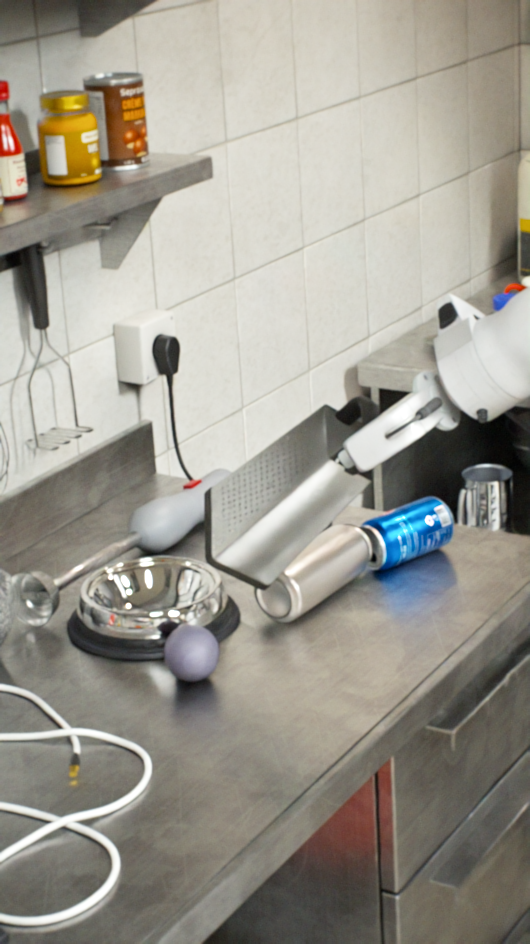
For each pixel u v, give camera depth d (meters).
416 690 1.842
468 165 3.259
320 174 2.799
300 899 1.981
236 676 1.894
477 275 3.364
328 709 1.814
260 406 2.742
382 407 2.994
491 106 3.308
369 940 1.946
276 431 2.795
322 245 2.837
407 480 3.117
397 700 1.823
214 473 2.323
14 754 1.763
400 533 2.108
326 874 1.948
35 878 1.554
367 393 3.042
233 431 2.684
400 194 3.044
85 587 2.019
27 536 2.256
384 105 2.948
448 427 1.721
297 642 1.963
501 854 2.156
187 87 2.452
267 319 2.723
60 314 2.280
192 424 2.583
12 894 1.533
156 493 2.416
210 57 2.489
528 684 2.153
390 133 2.981
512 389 1.655
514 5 3.332
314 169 2.781
